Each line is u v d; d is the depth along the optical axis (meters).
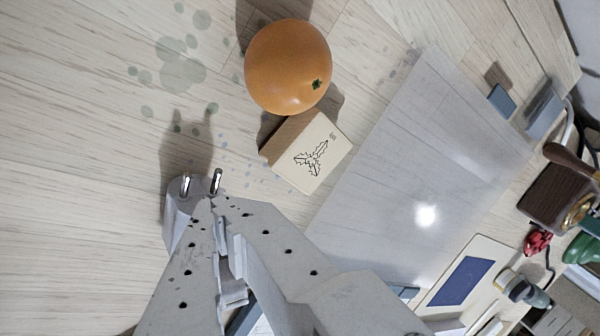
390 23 0.282
